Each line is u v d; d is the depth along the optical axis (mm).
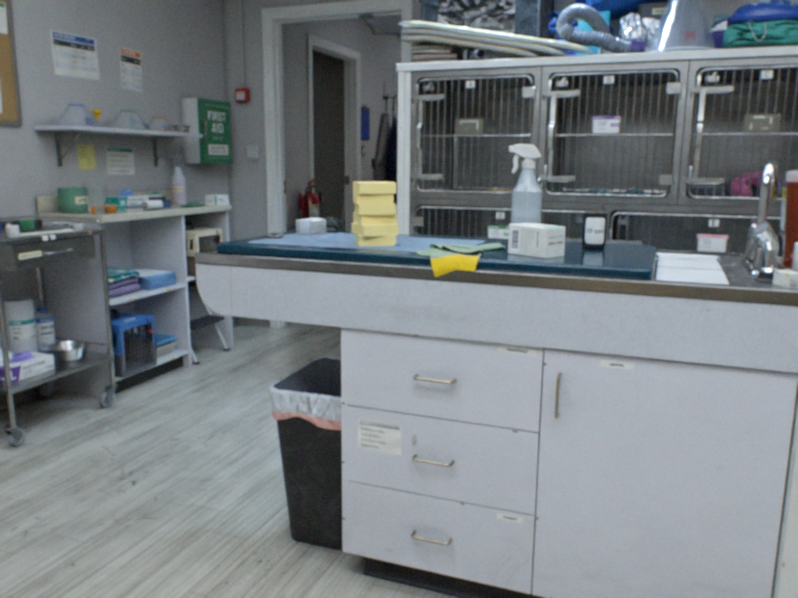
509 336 1661
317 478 2079
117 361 3453
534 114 3293
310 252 1831
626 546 1660
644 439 1600
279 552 2110
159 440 2949
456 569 1838
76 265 3383
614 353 1578
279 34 4637
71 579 1964
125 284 3574
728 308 1476
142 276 3693
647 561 1648
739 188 3023
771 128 2937
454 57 3460
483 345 1701
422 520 1849
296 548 2132
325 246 1887
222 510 2361
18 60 3256
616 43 3127
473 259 1672
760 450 1514
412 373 1784
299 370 2245
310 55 5810
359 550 1939
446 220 4190
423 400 1786
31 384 2884
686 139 3077
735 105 3597
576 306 1591
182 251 3887
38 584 1940
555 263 1609
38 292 3395
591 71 3173
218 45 4665
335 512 2089
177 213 3768
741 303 1465
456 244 1960
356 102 6761
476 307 1678
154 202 3648
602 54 3266
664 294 1514
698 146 3014
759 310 1455
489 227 3448
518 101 3990
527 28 3536
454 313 1701
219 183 4793
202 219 4306
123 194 3807
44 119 3416
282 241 1997
